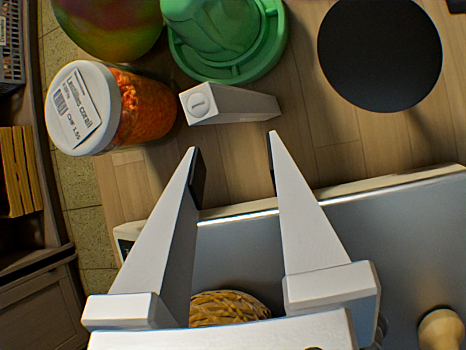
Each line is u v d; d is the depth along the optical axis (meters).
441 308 0.195
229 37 0.261
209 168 0.341
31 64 1.518
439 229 0.192
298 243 0.108
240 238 0.233
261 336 0.074
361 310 0.087
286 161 0.150
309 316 0.075
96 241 1.577
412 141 0.280
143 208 0.371
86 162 1.535
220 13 0.235
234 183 0.335
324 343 0.069
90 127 0.240
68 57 1.506
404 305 0.203
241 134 0.327
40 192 1.514
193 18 0.224
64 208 1.621
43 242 1.562
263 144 0.322
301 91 0.305
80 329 1.522
